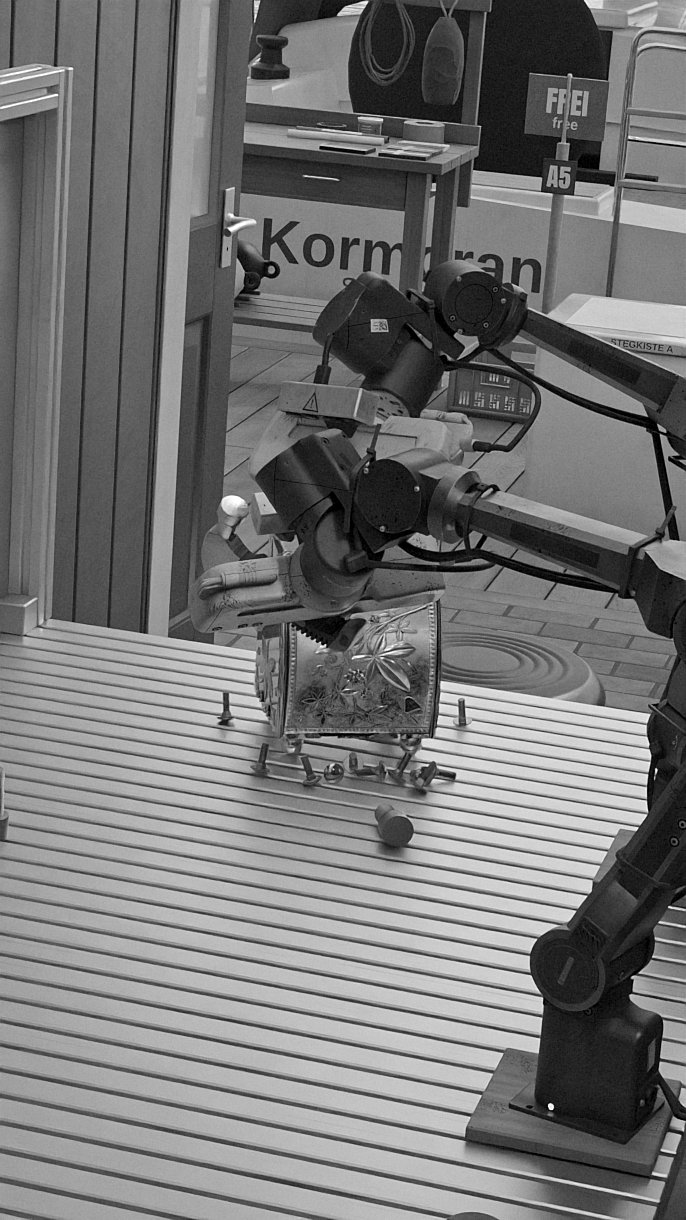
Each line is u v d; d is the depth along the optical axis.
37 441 2.944
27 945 2.193
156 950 2.201
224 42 4.860
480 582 6.402
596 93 8.383
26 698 2.773
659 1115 1.961
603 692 3.660
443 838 2.493
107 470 3.803
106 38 3.542
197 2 3.875
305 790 2.576
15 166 2.844
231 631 5.900
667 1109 1.971
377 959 2.215
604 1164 1.901
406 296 2.205
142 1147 1.885
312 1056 2.040
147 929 2.240
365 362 2.167
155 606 4.102
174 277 3.956
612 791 2.634
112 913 2.270
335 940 2.246
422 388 2.180
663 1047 2.096
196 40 3.895
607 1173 1.897
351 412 2.103
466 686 2.913
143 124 3.738
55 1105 1.939
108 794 2.537
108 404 3.766
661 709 2.409
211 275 4.981
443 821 2.529
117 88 3.612
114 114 3.616
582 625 6.130
